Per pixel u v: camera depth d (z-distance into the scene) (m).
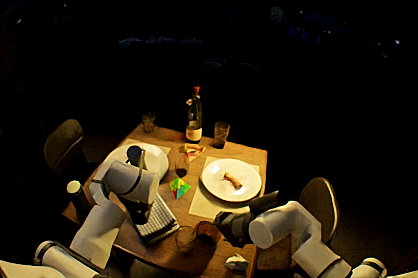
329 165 2.359
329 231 0.669
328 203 0.790
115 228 0.311
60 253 0.198
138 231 0.641
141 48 3.965
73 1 2.715
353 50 5.310
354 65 5.480
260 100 2.550
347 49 5.671
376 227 1.493
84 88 3.661
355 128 3.473
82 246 0.242
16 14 1.150
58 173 0.968
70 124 1.100
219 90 2.190
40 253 0.168
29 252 0.882
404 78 2.879
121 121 2.688
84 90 3.569
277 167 2.241
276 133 2.837
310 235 0.354
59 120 2.578
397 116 3.436
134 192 0.376
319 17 6.631
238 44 10.164
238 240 0.461
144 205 0.453
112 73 4.481
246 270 0.599
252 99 1.714
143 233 0.619
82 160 1.299
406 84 2.829
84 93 3.441
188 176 0.952
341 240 1.436
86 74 4.464
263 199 0.413
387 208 1.706
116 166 0.387
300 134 2.905
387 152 2.063
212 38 6.698
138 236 0.665
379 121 2.395
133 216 0.531
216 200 0.854
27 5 1.332
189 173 0.968
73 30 3.387
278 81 3.102
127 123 2.659
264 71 2.703
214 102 1.677
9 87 1.894
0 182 1.284
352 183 2.097
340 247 1.372
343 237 1.461
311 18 8.121
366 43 4.738
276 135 2.793
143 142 1.120
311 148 2.633
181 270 0.581
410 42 1.706
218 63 2.562
